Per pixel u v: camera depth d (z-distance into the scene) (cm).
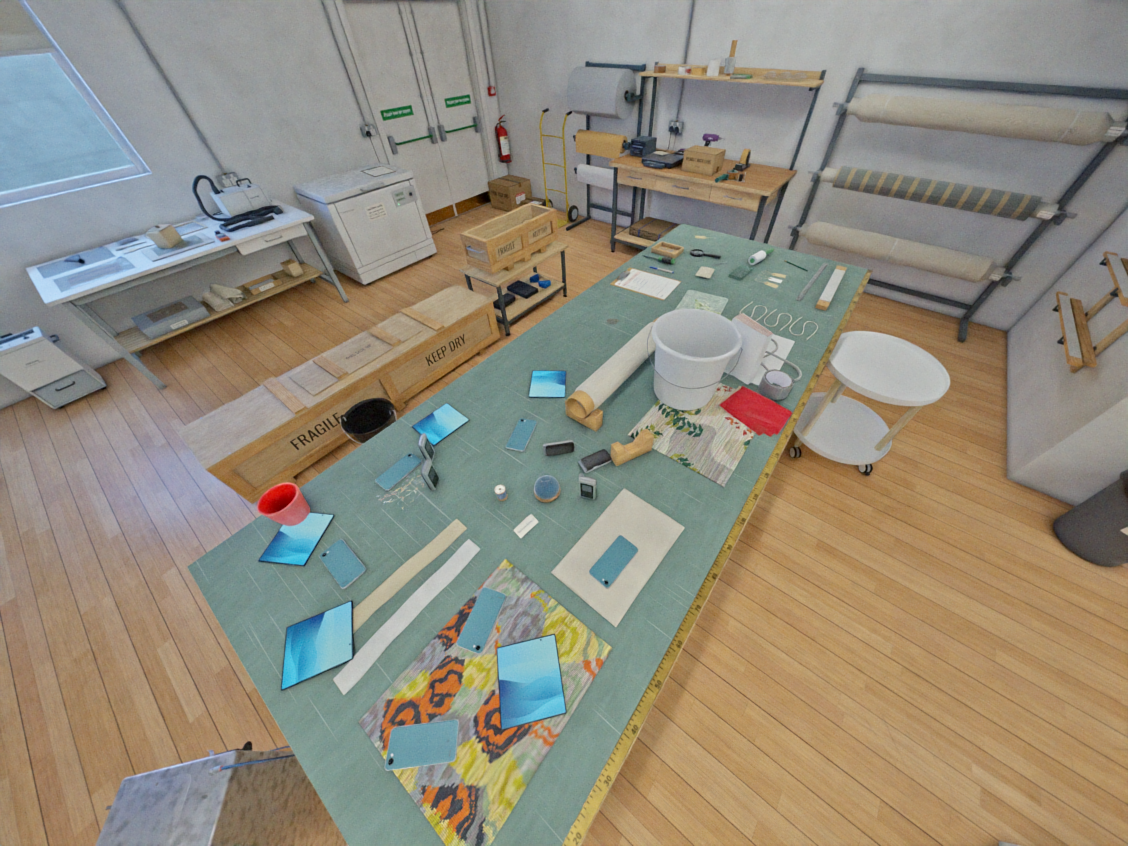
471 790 72.6
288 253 379.1
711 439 130.3
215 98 295.4
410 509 114.5
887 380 184.1
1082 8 212.9
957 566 187.3
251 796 83.7
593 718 79.9
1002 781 134.8
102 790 137.5
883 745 142.6
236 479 201.4
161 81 271.2
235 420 210.1
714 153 321.7
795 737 144.9
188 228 300.5
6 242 249.6
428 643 90.1
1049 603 174.6
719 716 149.8
